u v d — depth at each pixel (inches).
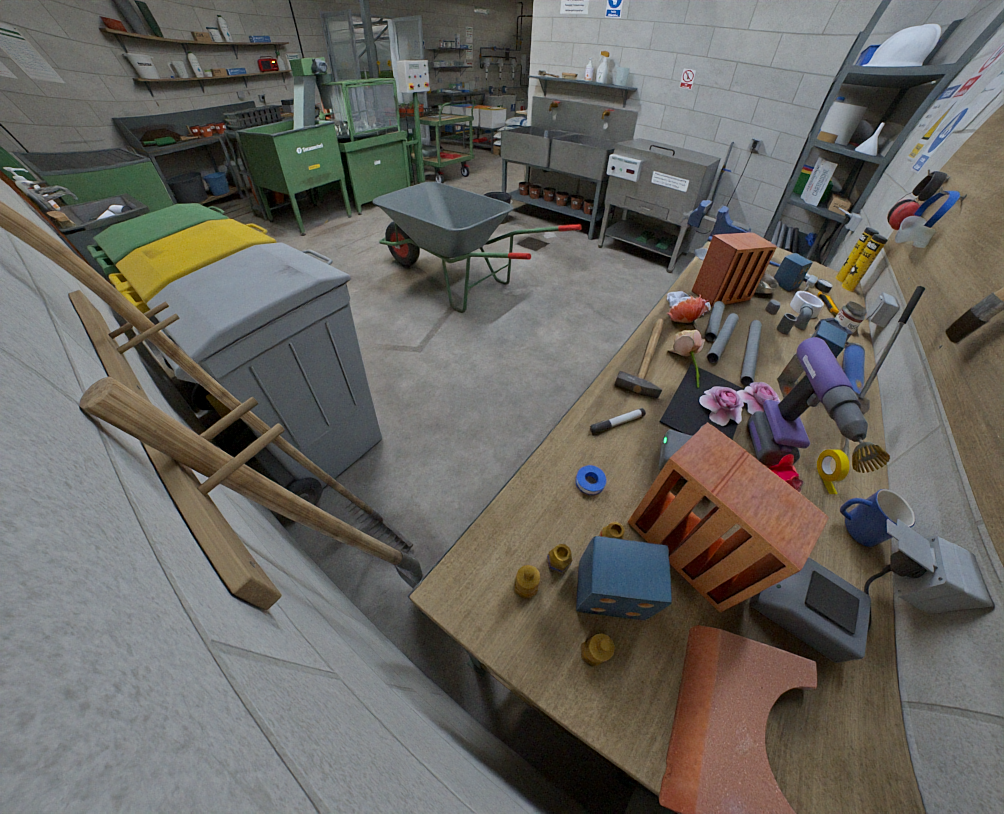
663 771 14.56
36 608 3.74
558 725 35.19
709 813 12.73
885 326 39.25
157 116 143.11
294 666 9.61
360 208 150.35
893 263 41.96
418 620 49.14
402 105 167.48
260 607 11.22
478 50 271.15
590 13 105.85
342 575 52.65
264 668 7.76
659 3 93.93
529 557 22.01
